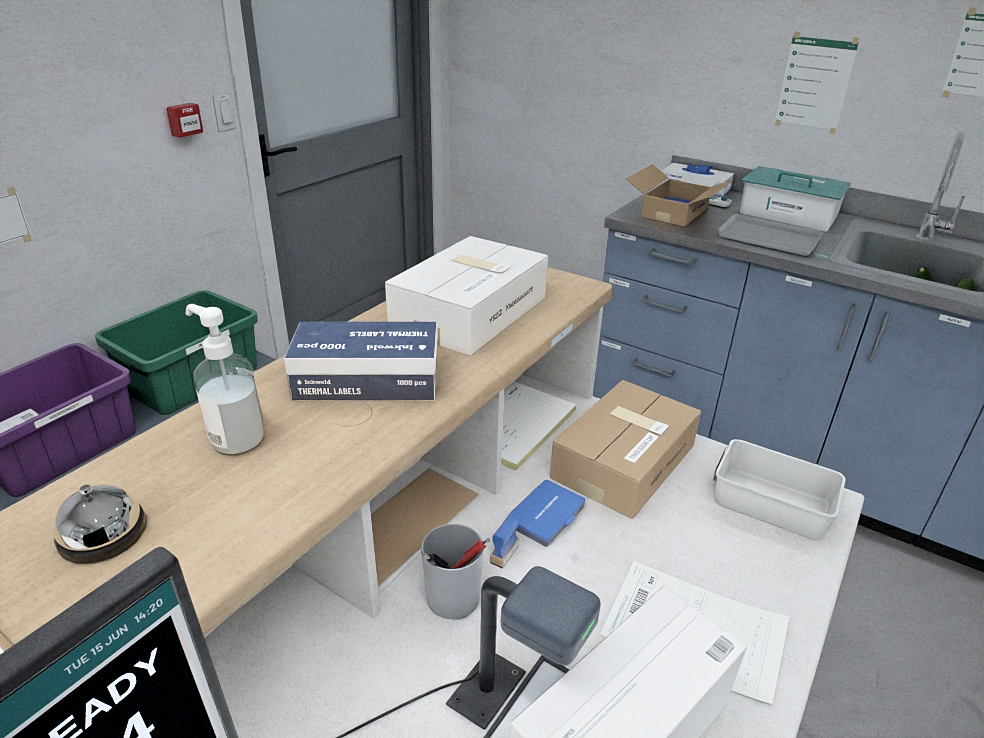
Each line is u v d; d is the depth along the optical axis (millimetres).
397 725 753
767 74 2316
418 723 756
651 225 2180
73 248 1887
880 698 1734
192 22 1971
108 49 1796
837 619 1951
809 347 2056
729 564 966
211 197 2217
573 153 2865
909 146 2166
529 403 1283
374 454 790
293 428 829
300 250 2744
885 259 2197
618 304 2378
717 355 2245
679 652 703
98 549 636
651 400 1183
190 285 2253
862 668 1811
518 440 1185
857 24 2103
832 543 1003
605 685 670
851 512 1061
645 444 1076
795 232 2151
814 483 1078
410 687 794
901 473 2055
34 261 1808
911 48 2049
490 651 744
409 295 998
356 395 878
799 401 2149
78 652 382
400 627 866
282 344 2678
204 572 634
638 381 2469
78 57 1739
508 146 3029
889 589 2047
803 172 2386
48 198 1788
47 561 638
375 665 818
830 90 2226
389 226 3163
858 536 2240
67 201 1833
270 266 2505
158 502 712
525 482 1111
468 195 3272
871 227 2219
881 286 1842
